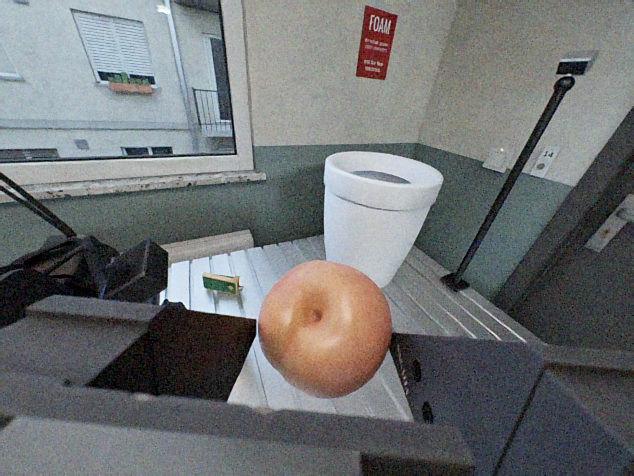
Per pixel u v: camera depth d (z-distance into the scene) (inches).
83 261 10.32
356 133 39.50
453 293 25.73
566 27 26.92
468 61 36.43
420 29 35.48
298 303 4.68
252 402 15.31
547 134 30.04
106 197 27.49
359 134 39.89
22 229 25.38
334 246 23.29
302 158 37.07
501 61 32.79
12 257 26.18
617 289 29.85
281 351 4.47
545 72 29.13
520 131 32.40
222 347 3.32
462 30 36.35
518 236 34.95
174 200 31.21
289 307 4.61
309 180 39.81
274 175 36.26
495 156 35.06
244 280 24.68
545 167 30.46
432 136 44.14
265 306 4.93
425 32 36.12
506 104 33.21
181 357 2.28
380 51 34.13
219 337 3.17
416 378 3.77
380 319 4.49
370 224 19.50
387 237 20.08
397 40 34.64
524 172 32.87
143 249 10.17
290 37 28.11
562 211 29.88
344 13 29.54
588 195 27.62
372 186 17.58
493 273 39.10
